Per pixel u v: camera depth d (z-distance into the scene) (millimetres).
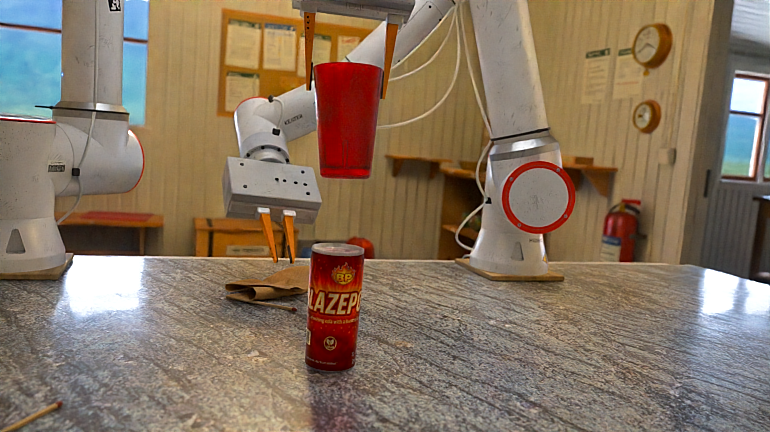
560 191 987
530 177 986
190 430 475
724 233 5722
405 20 740
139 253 3780
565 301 997
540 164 983
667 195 2996
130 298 817
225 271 1017
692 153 2862
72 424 470
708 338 847
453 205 4661
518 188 988
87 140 955
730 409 602
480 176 4007
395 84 4515
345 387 581
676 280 1256
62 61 987
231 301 842
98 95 988
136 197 4050
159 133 4033
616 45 3387
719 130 5549
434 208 4751
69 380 548
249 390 557
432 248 4788
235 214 935
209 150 4155
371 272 1099
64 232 3934
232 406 522
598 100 3500
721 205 5667
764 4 4624
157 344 655
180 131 4087
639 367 704
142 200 4059
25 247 874
